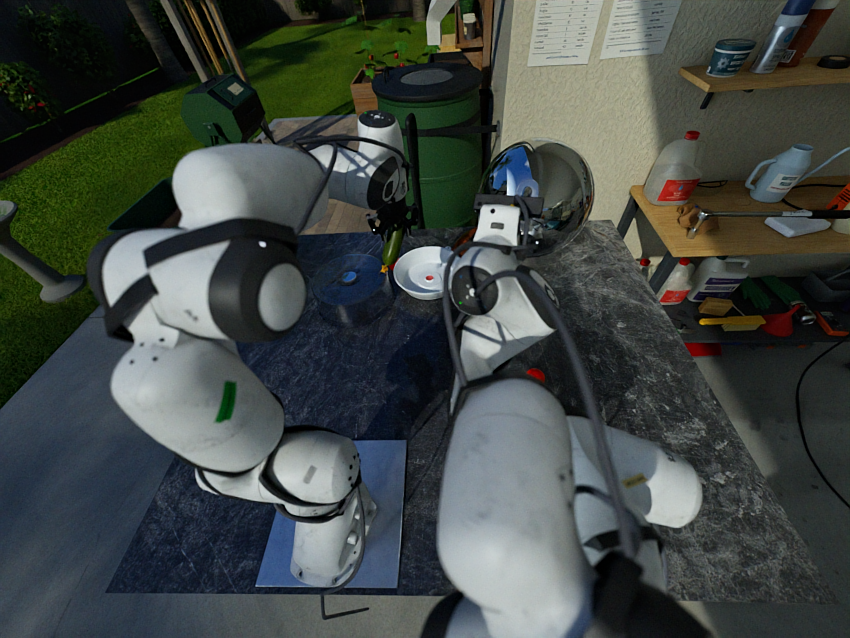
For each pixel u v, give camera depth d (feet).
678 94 4.100
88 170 13.771
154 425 1.012
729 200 4.549
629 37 3.695
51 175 13.722
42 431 6.235
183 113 9.223
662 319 3.559
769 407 5.624
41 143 16.213
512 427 0.851
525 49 3.813
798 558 2.217
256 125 10.559
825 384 5.822
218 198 1.048
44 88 15.612
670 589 2.156
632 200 5.009
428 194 5.509
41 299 8.681
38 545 5.016
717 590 2.139
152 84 22.284
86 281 8.985
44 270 8.261
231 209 1.069
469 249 1.611
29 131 17.492
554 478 0.774
